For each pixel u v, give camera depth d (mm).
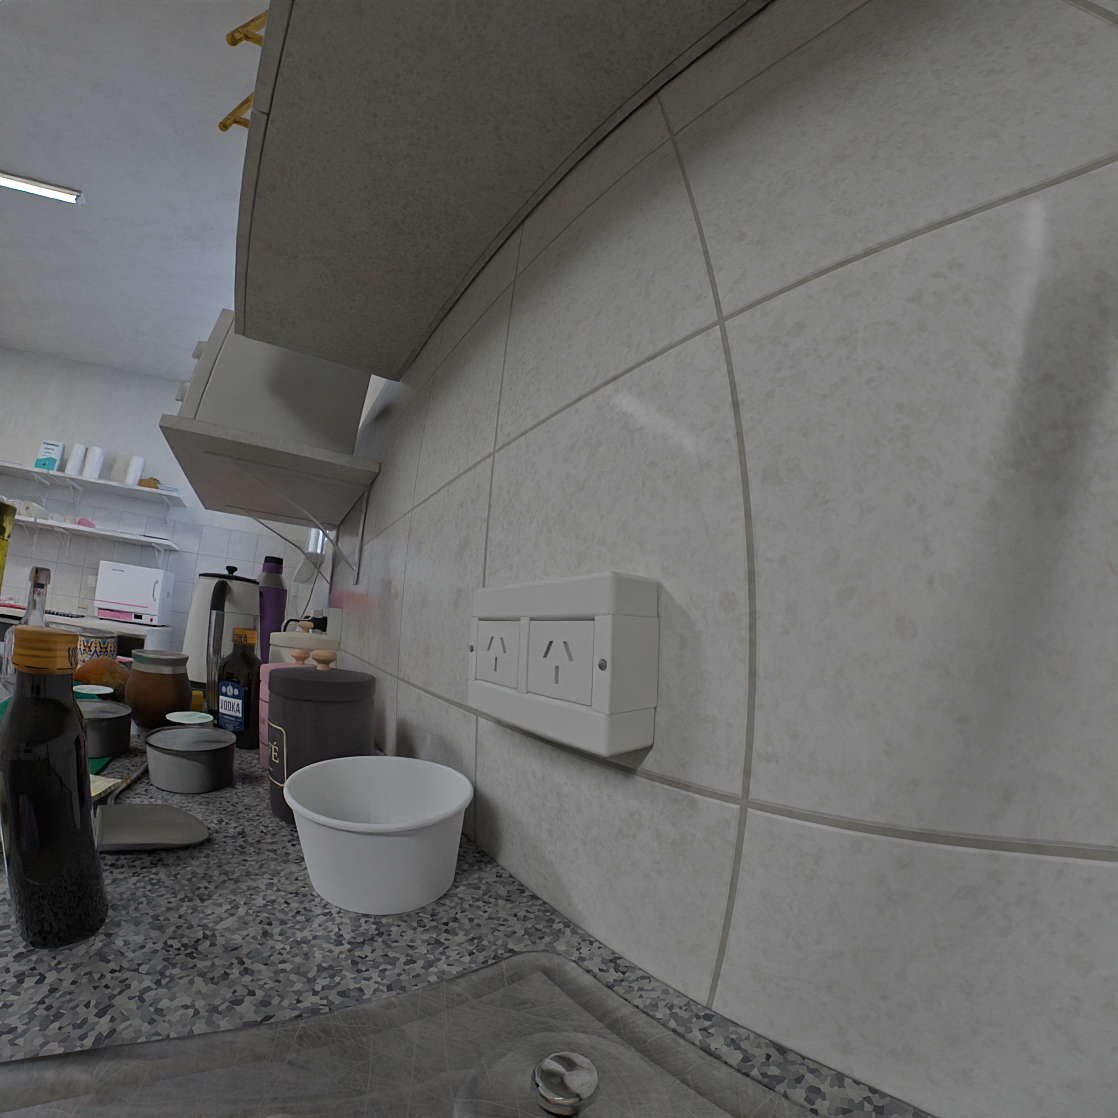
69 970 53
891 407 100
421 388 537
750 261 145
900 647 93
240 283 392
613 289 221
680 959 121
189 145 665
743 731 128
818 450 120
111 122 471
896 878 76
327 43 146
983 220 67
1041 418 63
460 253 403
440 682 332
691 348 169
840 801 97
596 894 164
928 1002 53
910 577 93
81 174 567
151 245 990
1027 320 62
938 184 76
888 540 100
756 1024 88
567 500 228
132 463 1721
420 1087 64
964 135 63
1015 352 67
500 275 379
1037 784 54
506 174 300
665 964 125
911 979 60
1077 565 55
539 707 173
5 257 671
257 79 157
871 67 82
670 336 180
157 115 523
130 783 200
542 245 313
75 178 568
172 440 473
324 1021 81
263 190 269
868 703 97
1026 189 53
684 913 127
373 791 250
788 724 116
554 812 198
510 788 232
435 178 299
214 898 129
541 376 272
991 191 62
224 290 1385
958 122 63
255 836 201
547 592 180
